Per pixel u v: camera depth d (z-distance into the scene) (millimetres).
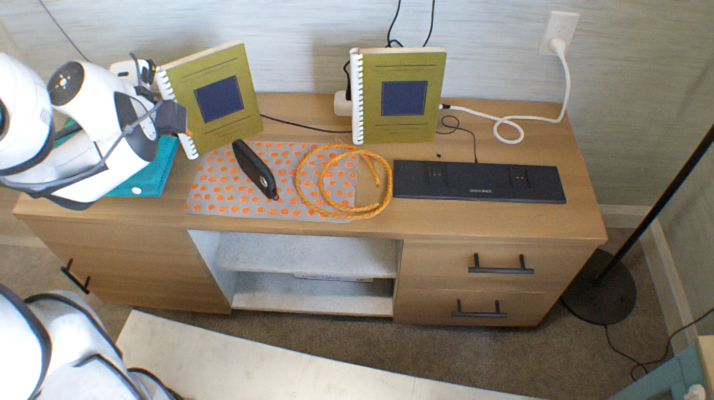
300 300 1280
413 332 1320
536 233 879
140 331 850
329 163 977
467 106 1108
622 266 1428
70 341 441
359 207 907
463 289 1072
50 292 496
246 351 831
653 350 1260
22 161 438
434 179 949
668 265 1329
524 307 1141
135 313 874
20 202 931
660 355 1249
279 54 1070
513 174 957
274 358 823
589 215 904
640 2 897
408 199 933
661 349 1260
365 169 983
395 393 783
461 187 936
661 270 1359
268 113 1095
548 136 1045
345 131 1047
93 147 590
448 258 961
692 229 1230
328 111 1098
